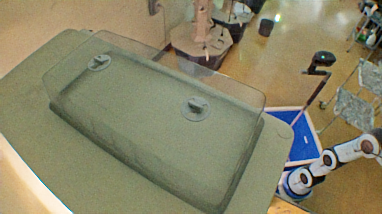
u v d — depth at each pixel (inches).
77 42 27.18
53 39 27.89
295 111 62.65
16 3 37.90
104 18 65.98
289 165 50.37
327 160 34.07
